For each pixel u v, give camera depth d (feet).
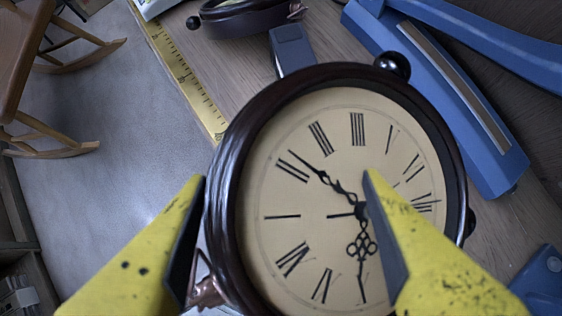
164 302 0.225
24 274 3.232
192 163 3.872
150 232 0.277
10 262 3.234
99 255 3.565
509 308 0.174
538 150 1.017
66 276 3.476
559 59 0.603
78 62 4.102
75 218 3.696
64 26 3.100
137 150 3.935
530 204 1.063
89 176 3.853
